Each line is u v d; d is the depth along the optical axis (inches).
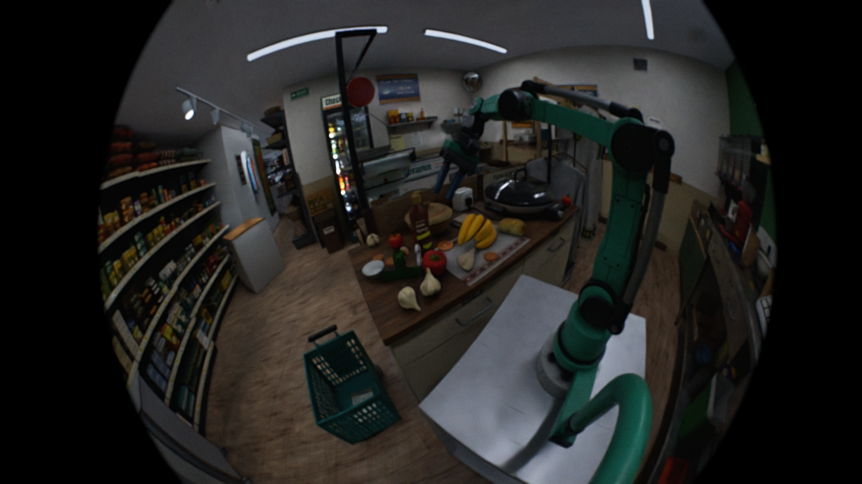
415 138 136.06
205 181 61.74
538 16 46.98
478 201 47.54
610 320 6.86
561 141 44.75
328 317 63.48
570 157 46.52
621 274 7.04
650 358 27.30
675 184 45.71
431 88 128.53
